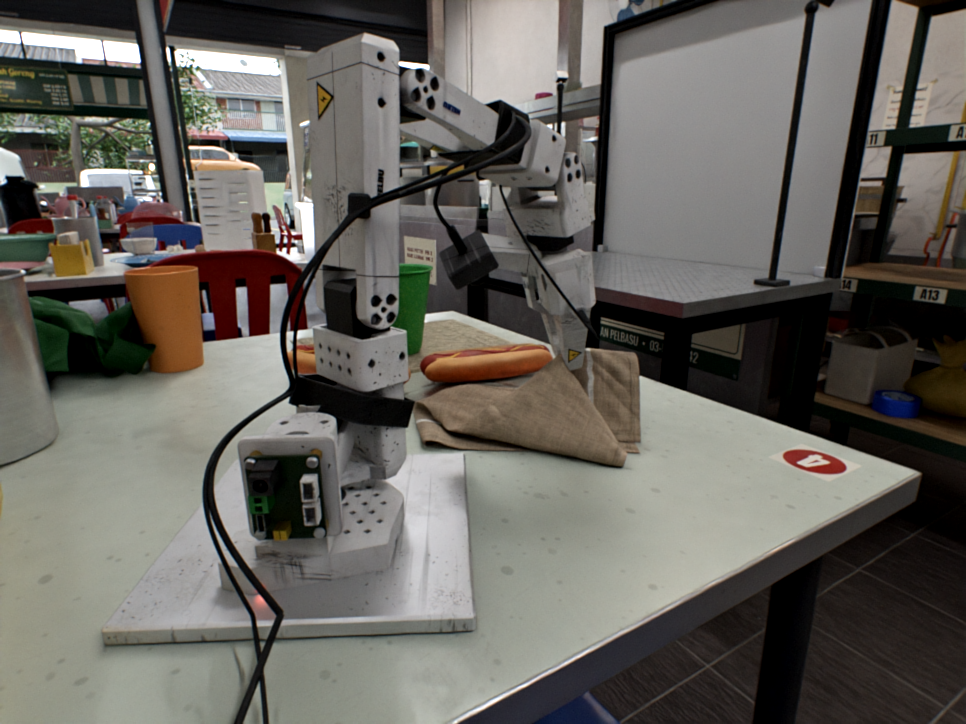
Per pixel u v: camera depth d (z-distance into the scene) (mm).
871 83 1347
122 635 253
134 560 316
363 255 288
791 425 1624
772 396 2052
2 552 324
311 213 6014
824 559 1502
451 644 255
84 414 530
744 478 399
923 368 3091
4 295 417
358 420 304
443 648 253
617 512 358
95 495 385
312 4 6426
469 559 297
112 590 292
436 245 3738
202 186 1836
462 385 564
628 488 387
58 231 1592
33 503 376
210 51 8324
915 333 3099
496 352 607
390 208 292
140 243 1923
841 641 1229
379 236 290
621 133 2057
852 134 1394
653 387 586
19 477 411
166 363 645
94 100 8510
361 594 272
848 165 1415
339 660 247
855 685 1120
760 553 316
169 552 306
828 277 1496
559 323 430
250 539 291
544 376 454
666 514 355
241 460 256
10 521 355
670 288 1365
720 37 1677
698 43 1740
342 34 6781
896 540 1580
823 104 1467
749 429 481
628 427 457
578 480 399
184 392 586
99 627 267
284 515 257
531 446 436
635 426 458
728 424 491
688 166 1839
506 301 3125
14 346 426
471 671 240
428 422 482
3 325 417
